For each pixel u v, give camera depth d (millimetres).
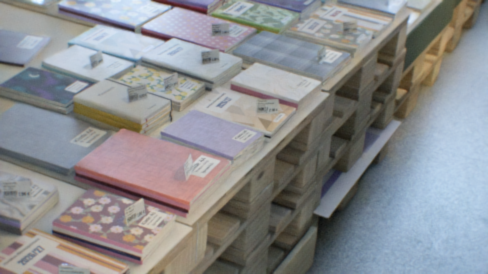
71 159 2226
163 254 1952
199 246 2153
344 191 3070
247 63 2821
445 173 3525
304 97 2577
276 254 2742
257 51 2835
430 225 3205
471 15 4820
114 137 2293
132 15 3015
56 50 2817
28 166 2223
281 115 2489
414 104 3984
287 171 2586
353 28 2995
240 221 2393
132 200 2127
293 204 2727
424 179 3475
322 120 2721
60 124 2373
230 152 2269
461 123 3900
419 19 3672
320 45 2946
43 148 2262
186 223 2062
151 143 2280
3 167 2207
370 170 3504
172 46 2794
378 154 3522
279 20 3061
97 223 1962
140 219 1986
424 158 3615
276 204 2748
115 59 2718
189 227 2045
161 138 2347
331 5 3262
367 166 3227
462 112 3992
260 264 2567
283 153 2673
